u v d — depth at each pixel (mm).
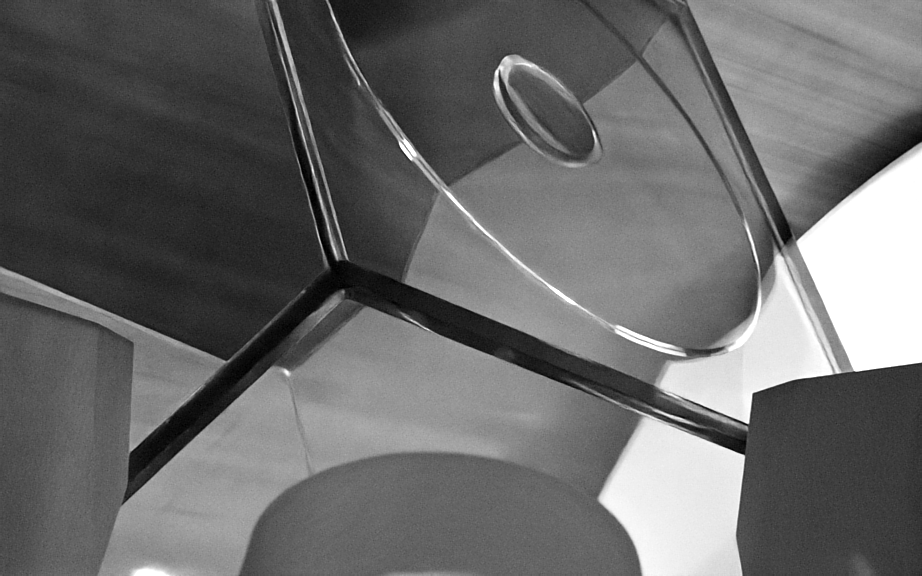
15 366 114
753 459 141
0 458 114
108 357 133
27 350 116
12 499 116
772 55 271
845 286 291
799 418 126
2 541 115
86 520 130
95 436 130
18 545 118
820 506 122
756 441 140
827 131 285
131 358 143
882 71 279
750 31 267
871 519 114
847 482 118
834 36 272
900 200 286
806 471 125
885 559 112
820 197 296
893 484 111
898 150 292
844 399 119
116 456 140
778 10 265
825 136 286
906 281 291
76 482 127
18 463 117
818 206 297
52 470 122
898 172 284
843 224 287
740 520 144
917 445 108
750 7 264
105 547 138
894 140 290
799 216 298
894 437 111
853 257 289
